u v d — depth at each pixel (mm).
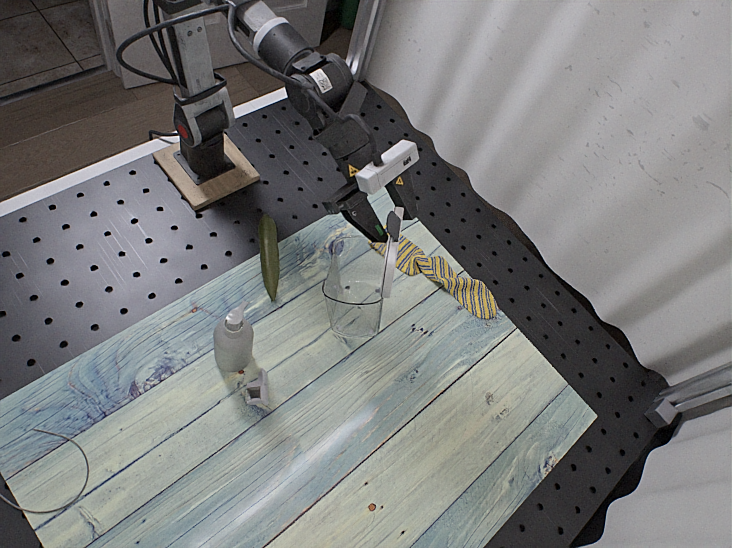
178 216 1014
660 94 827
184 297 939
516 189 1154
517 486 923
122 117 1996
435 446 921
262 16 680
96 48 2123
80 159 1869
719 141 792
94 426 807
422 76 1187
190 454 822
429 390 968
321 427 890
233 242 1016
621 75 868
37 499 745
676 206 899
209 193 1035
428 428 934
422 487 883
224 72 2226
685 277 956
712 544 628
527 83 999
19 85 1953
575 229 1074
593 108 934
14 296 871
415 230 1131
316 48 2431
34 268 901
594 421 1022
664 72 808
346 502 844
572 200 1057
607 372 1082
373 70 1282
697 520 732
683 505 772
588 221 1038
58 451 780
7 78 1955
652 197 917
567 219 1086
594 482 963
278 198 1092
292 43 663
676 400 1039
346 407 916
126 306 909
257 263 1005
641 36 812
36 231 932
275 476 837
